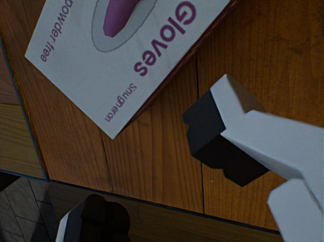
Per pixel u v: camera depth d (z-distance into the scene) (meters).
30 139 0.460
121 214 0.093
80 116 0.391
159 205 0.400
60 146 0.436
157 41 0.222
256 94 0.279
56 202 2.444
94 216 0.086
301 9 0.234
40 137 0.447
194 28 0.206
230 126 0.053
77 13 0.240
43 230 2.744
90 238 0.079
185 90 0.308
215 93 0.063
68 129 0.412
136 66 0.239
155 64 0.231
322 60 0.243
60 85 0.284
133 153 0.379
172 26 0.212
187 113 0.068
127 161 0.390
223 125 0.055
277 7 0.240
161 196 0.392
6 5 0.361
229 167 0.062
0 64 0.413
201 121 0.062
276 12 0.242
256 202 0.332
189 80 0.302
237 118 0.053
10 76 0.415
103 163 0.412
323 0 0.225
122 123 0.272
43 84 0.394
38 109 0.421
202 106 0.064
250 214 0.343
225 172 0.063
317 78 0.251
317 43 0.240
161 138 0.350
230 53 0.272
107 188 0.432
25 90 0.415
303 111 0.267
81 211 0.084
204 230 1.862
